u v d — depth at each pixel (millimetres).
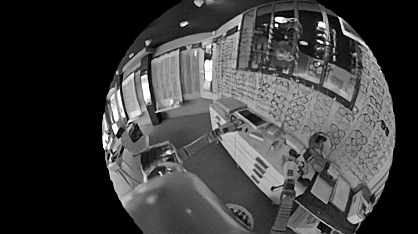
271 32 526
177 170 109
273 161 679
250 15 572
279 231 211
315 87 532
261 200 1018
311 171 603
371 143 215
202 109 2603
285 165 485
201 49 1439
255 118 1100
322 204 360
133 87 867
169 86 1675
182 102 2128
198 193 67
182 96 2069
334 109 482
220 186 1126
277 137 911
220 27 1051
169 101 1921
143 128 1725
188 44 1212
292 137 885
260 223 746
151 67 998
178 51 1189
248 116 1130
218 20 722
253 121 1073
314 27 458
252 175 966
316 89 532
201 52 1493
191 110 2479
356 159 361
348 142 430
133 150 607
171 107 1913
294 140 851
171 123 2118
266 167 681
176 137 1733
